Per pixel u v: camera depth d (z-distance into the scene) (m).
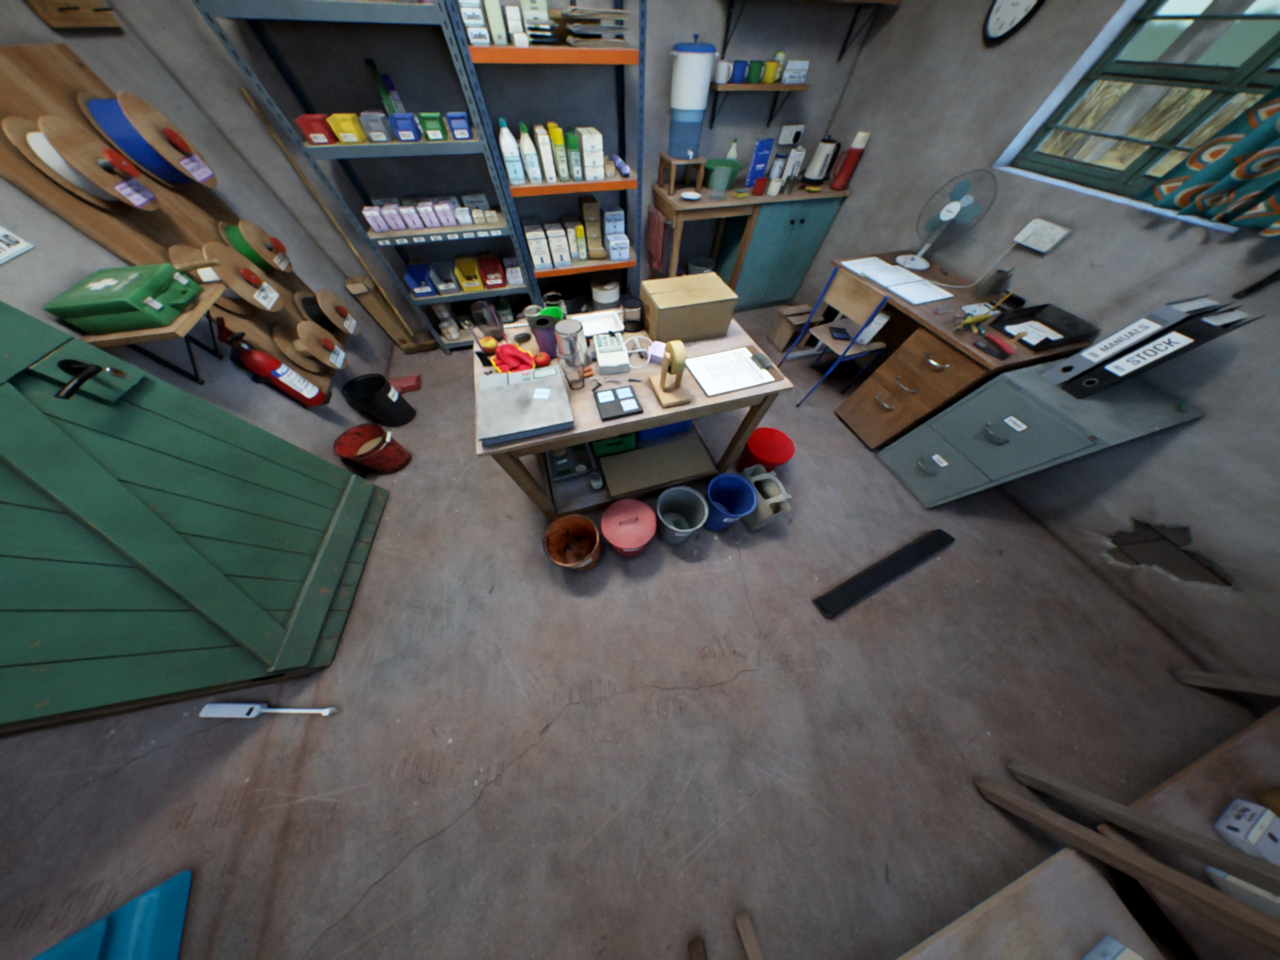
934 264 1.703
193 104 1.309
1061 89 1.219
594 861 0.925
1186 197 0.987
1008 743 1.098
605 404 0.851
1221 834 0.847
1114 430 1.039
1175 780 0.913
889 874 0.921
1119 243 1.167
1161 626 1.314
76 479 0.669
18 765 1.018
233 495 0.955
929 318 1.375
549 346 0.945
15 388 0.624
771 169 2.142
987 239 1.499
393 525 1.527
